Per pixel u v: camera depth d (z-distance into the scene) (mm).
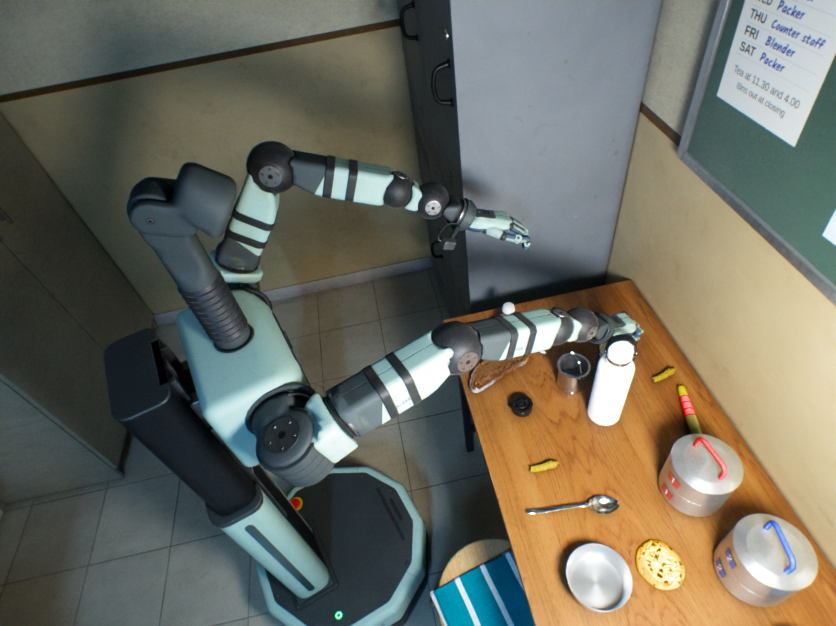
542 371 1314
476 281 1578
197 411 874
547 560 1012
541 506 1084
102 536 1938
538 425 1212
